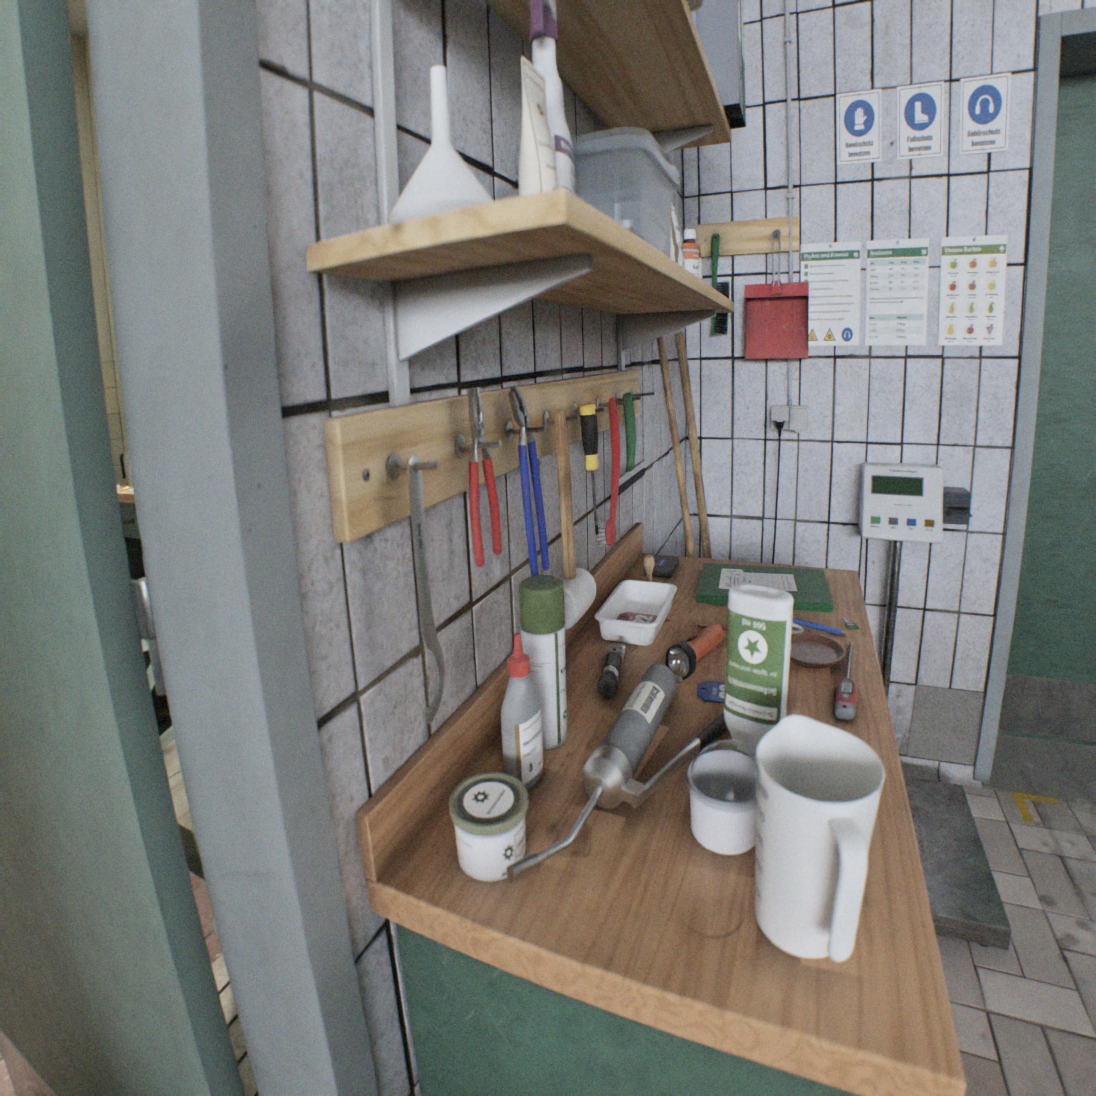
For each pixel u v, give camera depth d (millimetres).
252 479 478
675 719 898
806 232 2013
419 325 631
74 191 472
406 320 637
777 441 2194
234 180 439
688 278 848
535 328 1007
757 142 2023
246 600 479
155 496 514
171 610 535
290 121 500
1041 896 1572
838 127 1897
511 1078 630
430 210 466
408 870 646
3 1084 1234
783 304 2054
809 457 2153
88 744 578
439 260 526
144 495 523
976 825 1866
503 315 898
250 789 531
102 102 459
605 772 707
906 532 1895
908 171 1833
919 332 1908
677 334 2077
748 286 2058
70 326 480
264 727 501
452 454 745
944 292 1851
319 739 577
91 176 3683
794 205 2013
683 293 946
